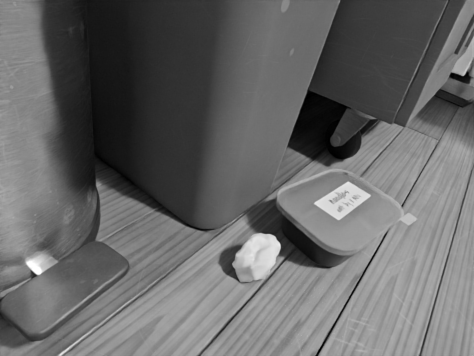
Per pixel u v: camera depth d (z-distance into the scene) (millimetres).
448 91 1126
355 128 599
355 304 390
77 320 314
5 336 291
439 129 900
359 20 506
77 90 285
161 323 327
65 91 268
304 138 704
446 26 452
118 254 326
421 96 514
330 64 553
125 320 323
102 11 376
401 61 494
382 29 493
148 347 307
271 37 310
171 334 320
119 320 322
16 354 281
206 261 398
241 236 442
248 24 288
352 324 368
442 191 638
